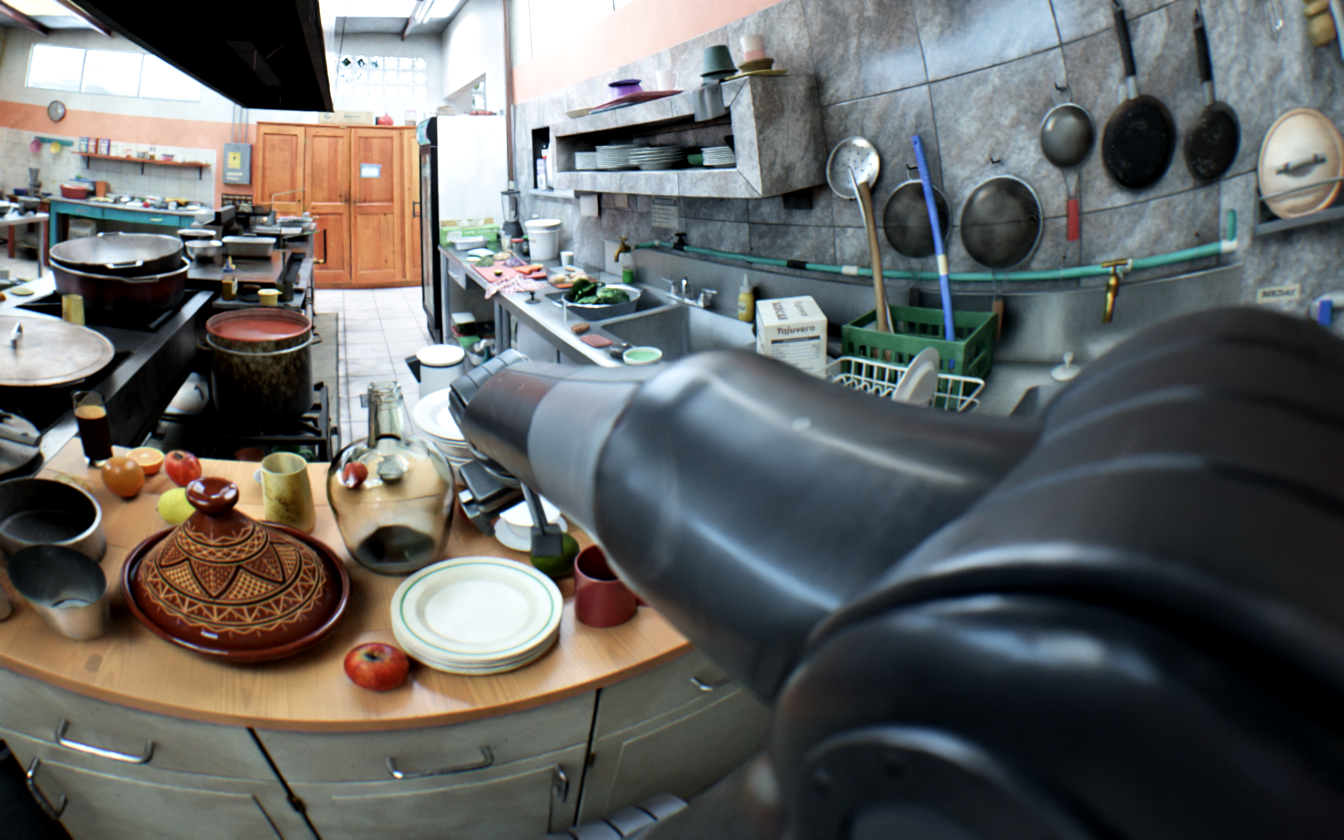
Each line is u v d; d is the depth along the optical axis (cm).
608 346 129.0
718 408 9.5
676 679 20.6
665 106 155.2
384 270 510.5
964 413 5.4
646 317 153.7
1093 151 50.4
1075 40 58.0
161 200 498.2
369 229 518.8
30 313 113.9
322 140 540.9
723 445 8.2
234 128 564.9
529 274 225.7
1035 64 67.1
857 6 116.4
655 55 211.2
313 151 534.8
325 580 33.1
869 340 74.2
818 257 117.3
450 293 330.9
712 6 178.3
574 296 192.7
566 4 318.3
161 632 16.6
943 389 53.7
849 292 102.9
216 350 139.9
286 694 14.8
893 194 94.7
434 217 346.6
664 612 5.7
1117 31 47.5
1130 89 43.3
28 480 31.6
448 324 310.2
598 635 27.3
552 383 19.1
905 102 99.4
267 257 259.0
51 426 58.7
